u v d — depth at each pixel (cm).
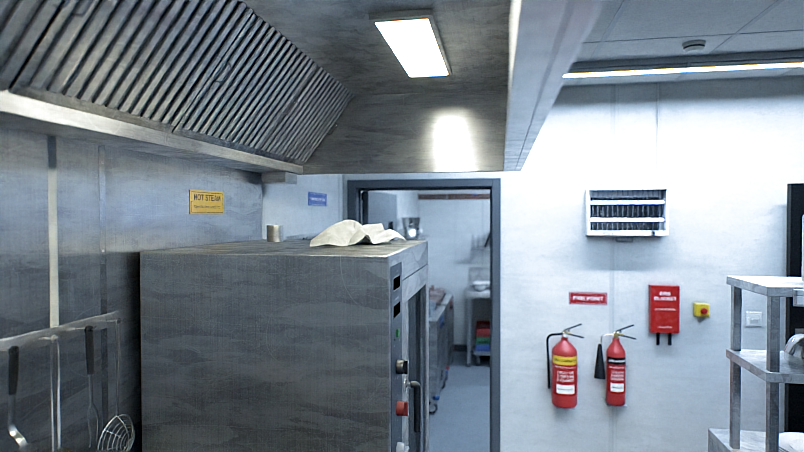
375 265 148.6
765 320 333.3
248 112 182.5
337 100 239.6
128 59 122.8
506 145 153.8
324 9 147.9
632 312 347.5
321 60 196.4
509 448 363.7
